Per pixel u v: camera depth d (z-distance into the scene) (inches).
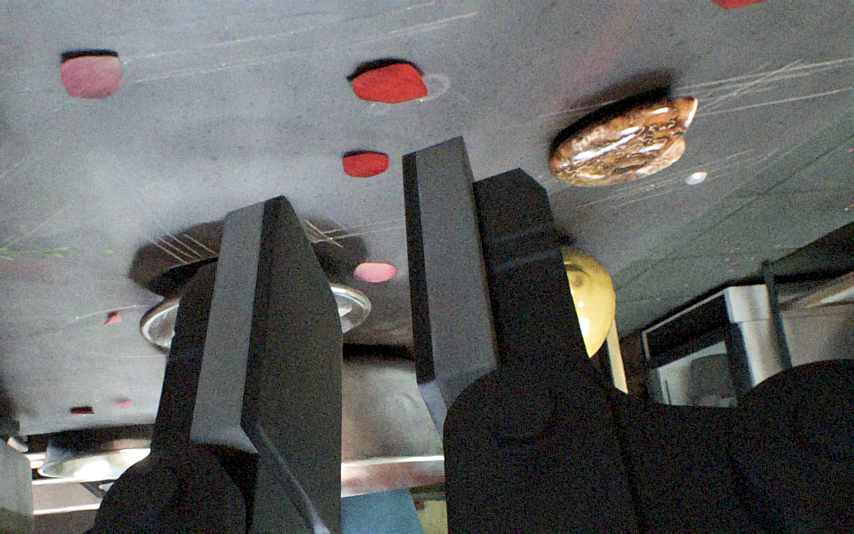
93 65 8.95
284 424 3.22
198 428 3.03
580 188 13.78
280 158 11.48
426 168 3.54
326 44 9.15
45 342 18.73
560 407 2.46
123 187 11.83
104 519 2.85
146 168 11.36
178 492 2.74
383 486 28.64
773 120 12.40
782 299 150.73
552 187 13.59
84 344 19.21
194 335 3.66
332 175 12.16
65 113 9.91
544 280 3.10
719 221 120.18
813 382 2.23
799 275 153.48
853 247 141.01
